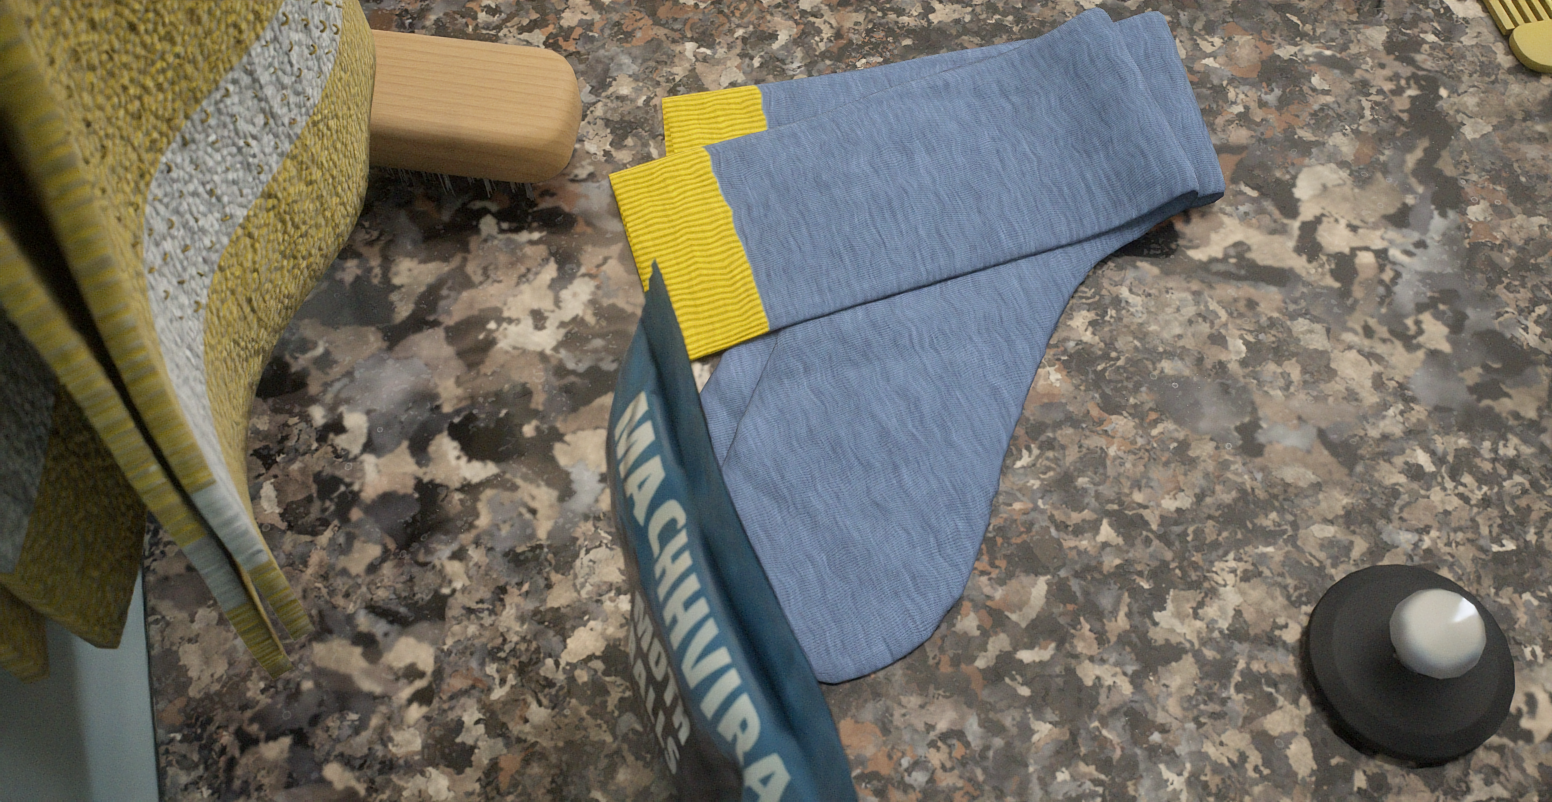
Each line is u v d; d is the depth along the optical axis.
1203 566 0.369
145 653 0.362
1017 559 0.371
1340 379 0.395
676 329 0.244
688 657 0.238
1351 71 0.448
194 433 0.242
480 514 0.379
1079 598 0.365
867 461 0.380
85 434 0.269
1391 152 0.433
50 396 0.257
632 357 0.261
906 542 0.369
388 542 0.375
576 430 0.390
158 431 0.217
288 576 0.371
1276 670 0.356
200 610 0.367
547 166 0.406
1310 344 0.401
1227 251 0.416
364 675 0.358
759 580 0.221
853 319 0.401
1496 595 0.364
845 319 0.401
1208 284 0.411
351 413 0.394
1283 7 0.461
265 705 0.355
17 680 0.286
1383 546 0.371
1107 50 0.428
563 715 0.352
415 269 0.417
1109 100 0.422
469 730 0.351
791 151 0.429
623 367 0.266
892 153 0.424
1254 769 0.344
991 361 0.394
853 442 0.382
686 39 0.458
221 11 0.270
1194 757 0.346
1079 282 0.409
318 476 0.385
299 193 0.316
